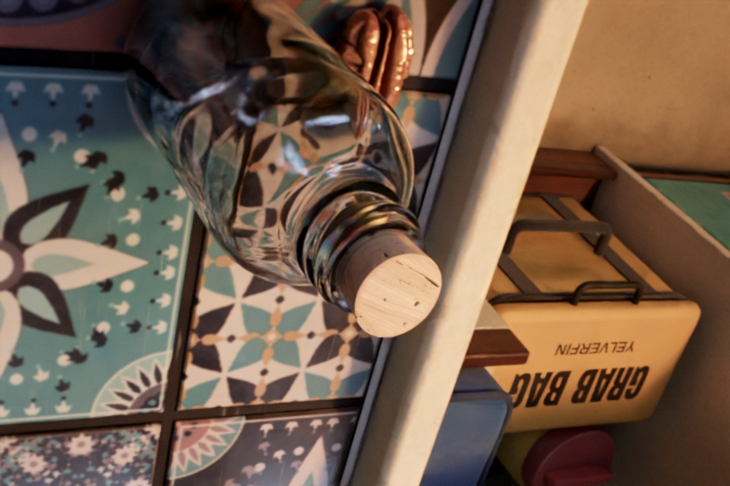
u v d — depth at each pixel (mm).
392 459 325
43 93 219
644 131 1427
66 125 226
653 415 1365
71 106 224
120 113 230
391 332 169
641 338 1207
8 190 231
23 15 206
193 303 274
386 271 160
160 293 266
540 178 1355
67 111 224
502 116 256
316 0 231
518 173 269
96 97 225
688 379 1302
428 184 280
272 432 316
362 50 234
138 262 258
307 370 305
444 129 270
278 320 289
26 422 276
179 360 285
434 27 248
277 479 331
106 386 279
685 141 1472
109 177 239
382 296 163
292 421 317
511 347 928
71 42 214
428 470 927
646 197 1331
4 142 223
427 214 290
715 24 1350
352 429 330
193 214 256
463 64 259
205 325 279
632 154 1447
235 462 318
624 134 1416
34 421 277
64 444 286
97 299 260
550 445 1328
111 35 217
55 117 224
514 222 1180
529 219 1185
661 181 1363
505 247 1192
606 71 1331
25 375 265
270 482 330
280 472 329
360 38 233
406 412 314
